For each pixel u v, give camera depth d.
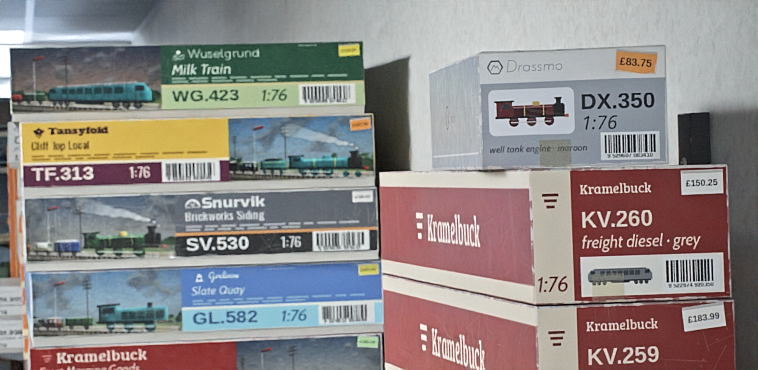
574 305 1.023
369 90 2.486
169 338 2.177
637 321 1.028
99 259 2.162
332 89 2.204
